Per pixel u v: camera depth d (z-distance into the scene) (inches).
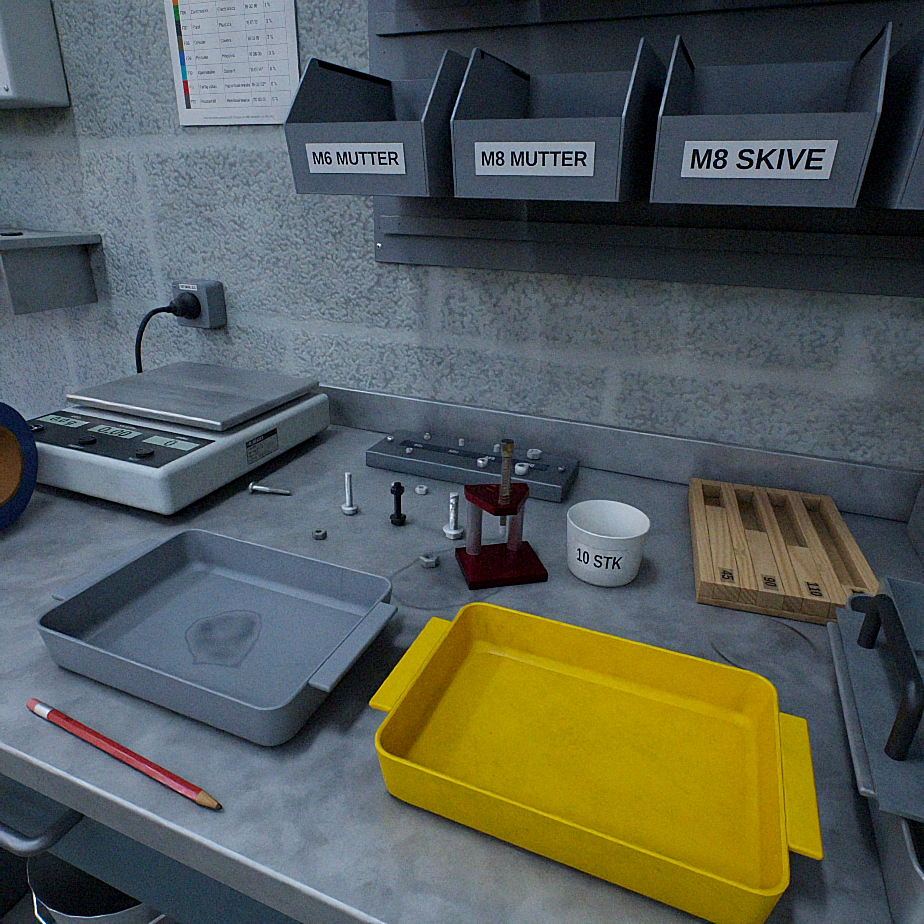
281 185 35.54
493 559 23.99
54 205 42.49
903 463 28.54
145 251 40.90
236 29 33.18
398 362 36.64
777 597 21.35
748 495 28.87
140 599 21.46
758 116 18.50
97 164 39.93
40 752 15.90
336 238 35.39
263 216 36.67
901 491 27.83
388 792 15.05
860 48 24.03
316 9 31.43
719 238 27.74
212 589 22.20
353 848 13.75
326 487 30.32
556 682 18.32
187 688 16.16
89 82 38.02
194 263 39.74
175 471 26.13
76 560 24.02
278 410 32.67
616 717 17.14
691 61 24.30
